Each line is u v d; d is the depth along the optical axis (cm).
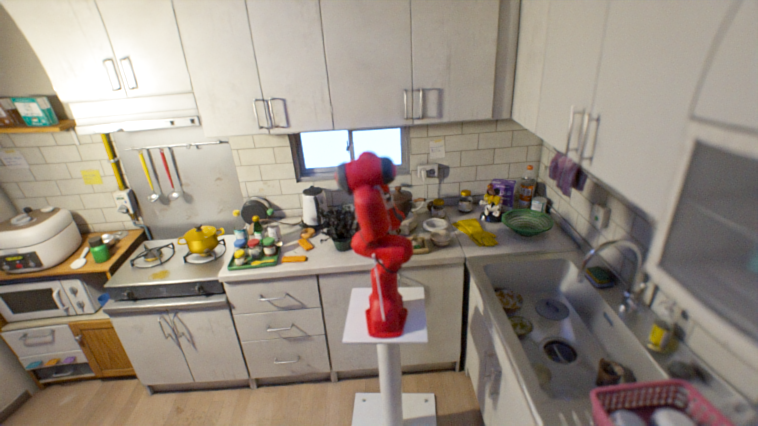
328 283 201.7
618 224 166.7
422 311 170.0
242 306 205.1
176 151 224.6
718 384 121.4
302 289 202.5
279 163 231.1
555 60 147.1
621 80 109.3
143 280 200.0
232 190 237.0
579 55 130.1
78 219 240.0
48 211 214.2
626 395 115.0
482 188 245.5
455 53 179.5
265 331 213.4
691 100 85.7
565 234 210.1
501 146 233.9
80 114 184.5
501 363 161.9
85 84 176.4
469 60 181.2
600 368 145.0
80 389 241.0
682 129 88.7
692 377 126.4
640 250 153.3
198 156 226.7
